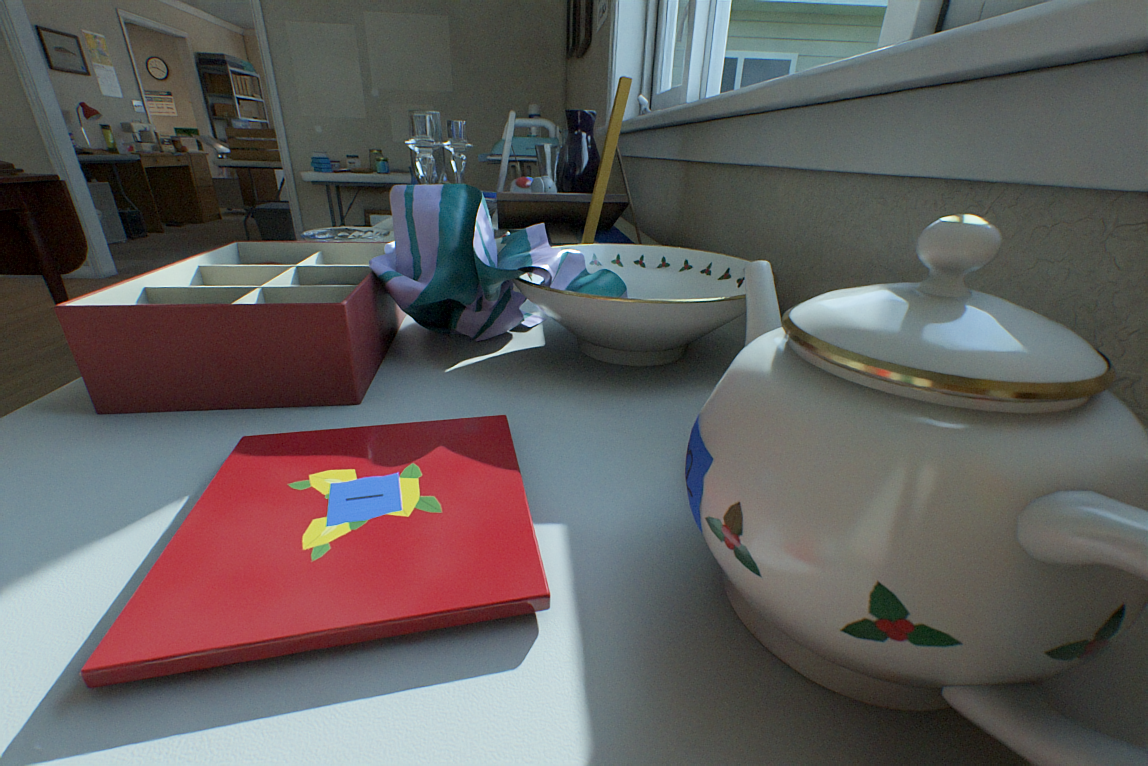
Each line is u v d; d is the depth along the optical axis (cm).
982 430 13.0
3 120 321.6
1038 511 12.2
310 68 323.4
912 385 13.7
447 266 42.0
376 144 343.6
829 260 50.3
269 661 18.1
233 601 19.0
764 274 28.0
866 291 16.9
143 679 17.5
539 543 23.8
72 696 16.9
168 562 20.6
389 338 46.3
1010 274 31.8
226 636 17.6
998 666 13.3
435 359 44.1
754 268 28.2
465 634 19.3
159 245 479.2
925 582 12.9
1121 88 24.8
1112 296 26.4
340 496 24.6
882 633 13.8
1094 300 27.2
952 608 12.9
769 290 27.7
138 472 28.2
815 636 15.5
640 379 41.3
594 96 210.6
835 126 47.0
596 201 69.8
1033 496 12.4
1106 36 22.8
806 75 46.1
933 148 35.9
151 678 17.5
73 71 504.7
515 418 34.8
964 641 13.1
